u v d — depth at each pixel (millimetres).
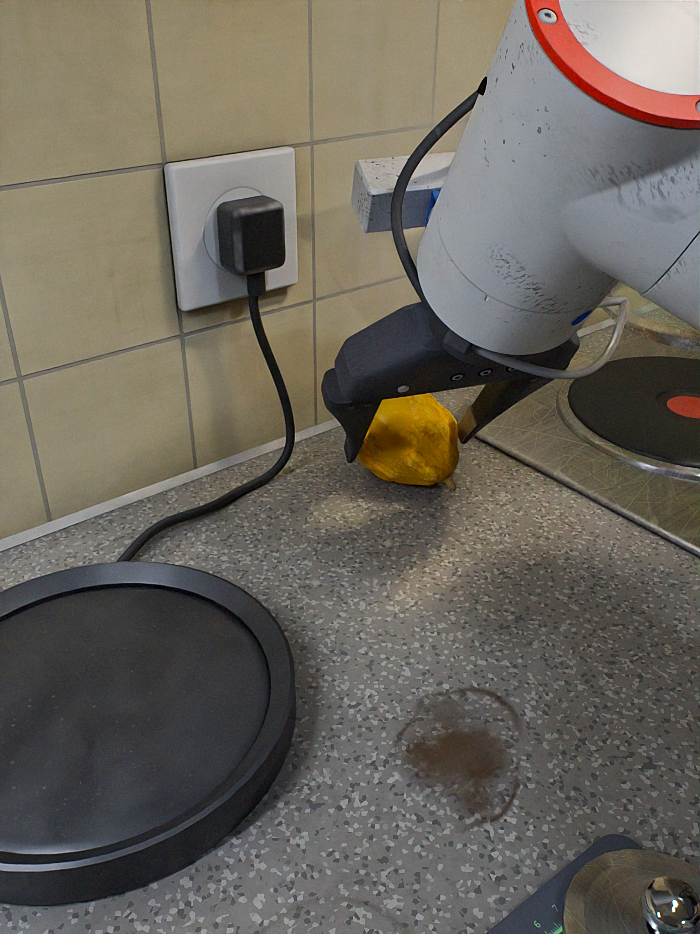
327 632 450
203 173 483
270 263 506
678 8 251
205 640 421
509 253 305
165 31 447
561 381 695
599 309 796
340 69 521
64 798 344
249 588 480
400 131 568
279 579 487
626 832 350
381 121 556
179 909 322
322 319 593
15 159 427
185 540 519
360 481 576
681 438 600
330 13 502
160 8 441
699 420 627
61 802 342
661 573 494
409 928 316
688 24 249
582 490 561
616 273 291
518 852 342
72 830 332
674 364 705
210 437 575
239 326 552
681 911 290
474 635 449
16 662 408
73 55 425
